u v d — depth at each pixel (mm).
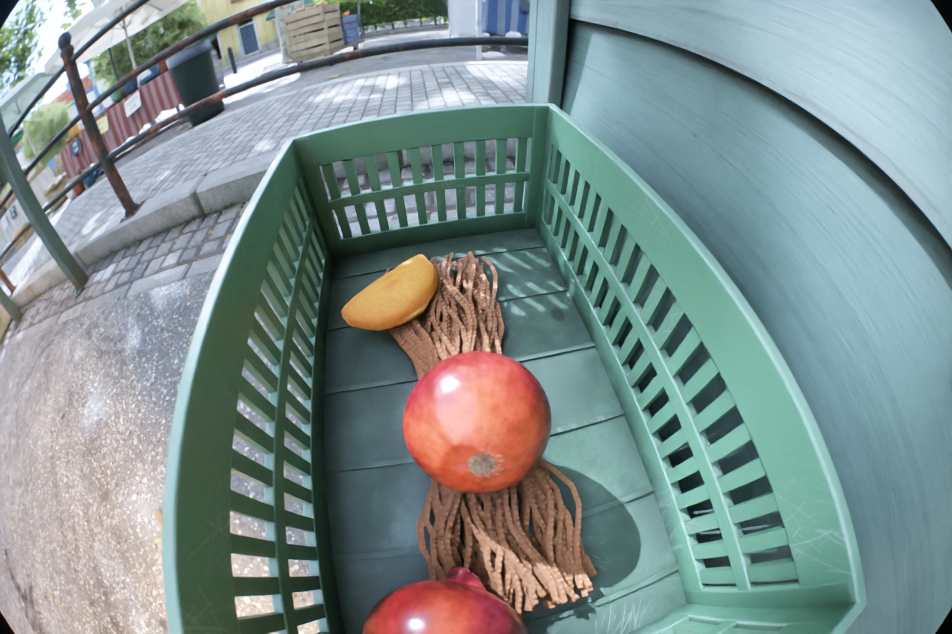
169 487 73
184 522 71
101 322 706
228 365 128
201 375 106
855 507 65
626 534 185
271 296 192
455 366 165
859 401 76
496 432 147
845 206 77
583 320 294
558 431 233
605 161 204
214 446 103
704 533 179
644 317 200
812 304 104
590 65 255
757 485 141
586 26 238
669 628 122
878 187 57
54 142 472
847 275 83
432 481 201
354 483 211
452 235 363
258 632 77
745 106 117
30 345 626
